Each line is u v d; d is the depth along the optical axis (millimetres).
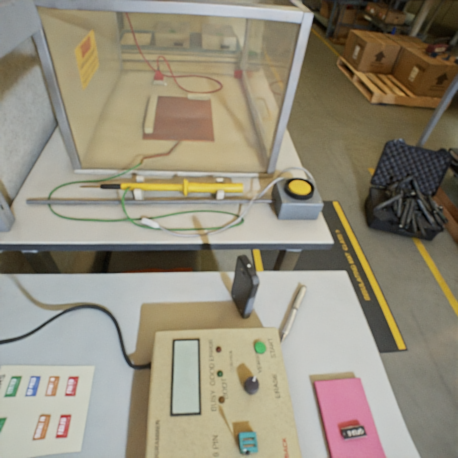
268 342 480
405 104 3495
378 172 2105
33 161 856
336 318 575
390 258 1879
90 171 805
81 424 425
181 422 396
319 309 585
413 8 6718
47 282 580
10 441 406
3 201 632
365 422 446
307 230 728
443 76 3292
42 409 433
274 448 382
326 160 2574
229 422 400
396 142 1987
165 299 574
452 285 1769
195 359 451
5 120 709
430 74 3263
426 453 1188
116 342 513
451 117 3444
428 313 1627
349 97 3525
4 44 213
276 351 471
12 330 510
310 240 707
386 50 3620
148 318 546
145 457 368
